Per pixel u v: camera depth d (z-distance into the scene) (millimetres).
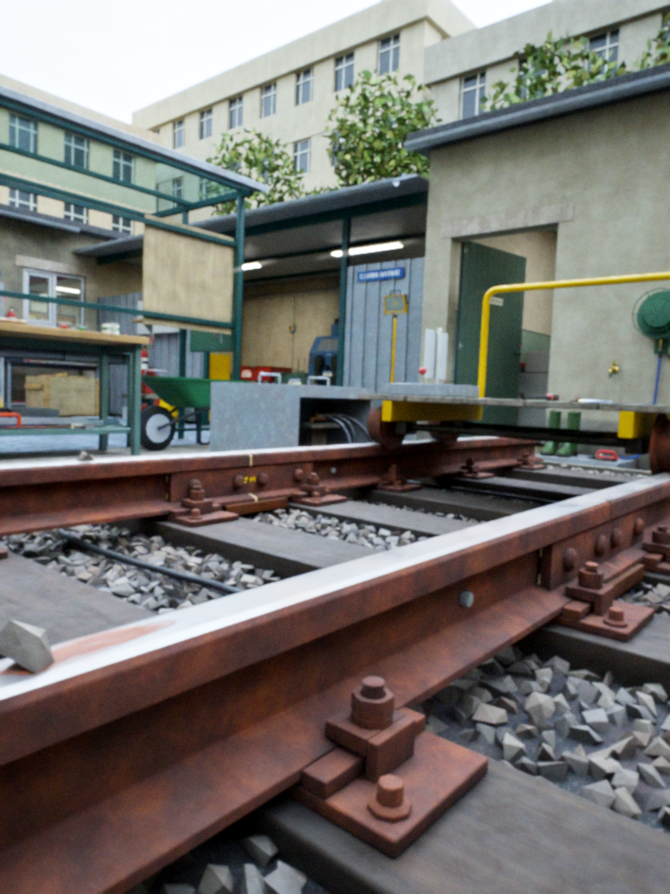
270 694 605
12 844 424
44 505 1511
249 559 1472
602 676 968
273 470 2054
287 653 618
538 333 8029
